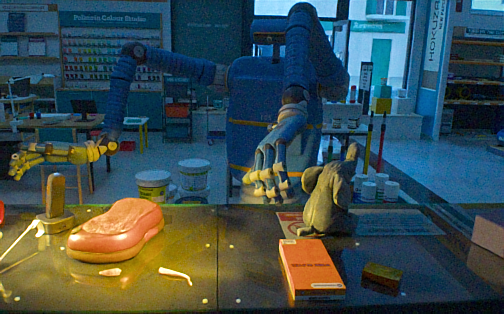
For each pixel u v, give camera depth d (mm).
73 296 905
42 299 888
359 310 890
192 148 6400
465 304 909
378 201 3054
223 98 7349
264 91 1805
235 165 1921
